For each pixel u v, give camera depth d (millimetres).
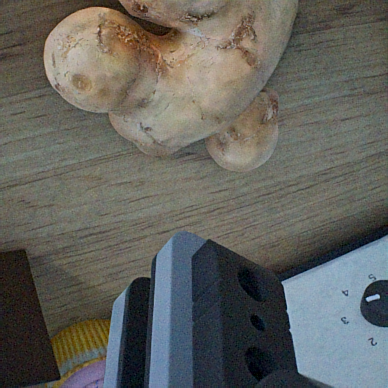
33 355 206
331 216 331
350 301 302
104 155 242
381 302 283
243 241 311
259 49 196
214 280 85
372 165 320
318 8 242
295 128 278
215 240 301
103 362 270
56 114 221
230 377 70
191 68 194
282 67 253
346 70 270
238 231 304
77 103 190
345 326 289
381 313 279
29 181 233
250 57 196
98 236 266
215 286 83
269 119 226
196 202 280
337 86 273
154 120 203
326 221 331
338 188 318
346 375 266
